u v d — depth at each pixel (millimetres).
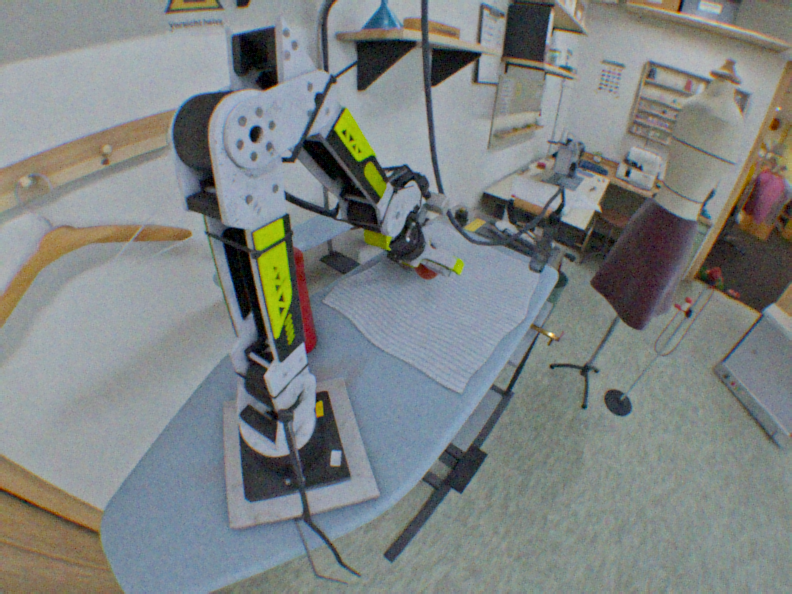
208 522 325
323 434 419
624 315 1074
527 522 1071
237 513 332
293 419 305
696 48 1555
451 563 959
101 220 425
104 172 397
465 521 1087
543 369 1691
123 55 333
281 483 359
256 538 321
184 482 360
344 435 436
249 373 323
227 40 178
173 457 385
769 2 1053
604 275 1175
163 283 576
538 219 794
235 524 321
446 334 615
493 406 1455
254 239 210
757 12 1140
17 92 239
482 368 556
